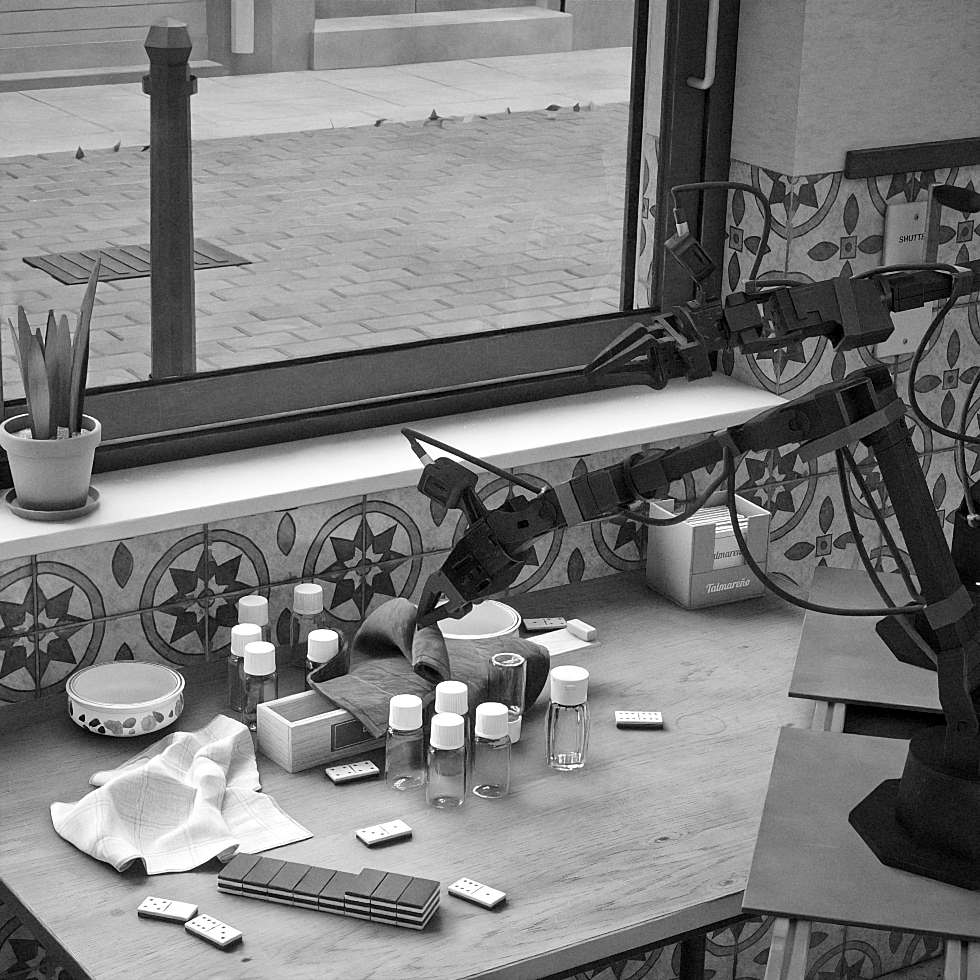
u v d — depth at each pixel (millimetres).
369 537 2729
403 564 2767
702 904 2134
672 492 2964
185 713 2478
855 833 2191
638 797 2328
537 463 2832
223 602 2646
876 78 2947
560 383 2969
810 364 3028
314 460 2710
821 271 2992
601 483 2246
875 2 2910
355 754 2398
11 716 2458
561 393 2975
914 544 2124
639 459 2270
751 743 2452
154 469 2663
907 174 3024
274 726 2364
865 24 2911
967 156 3055
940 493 3231
